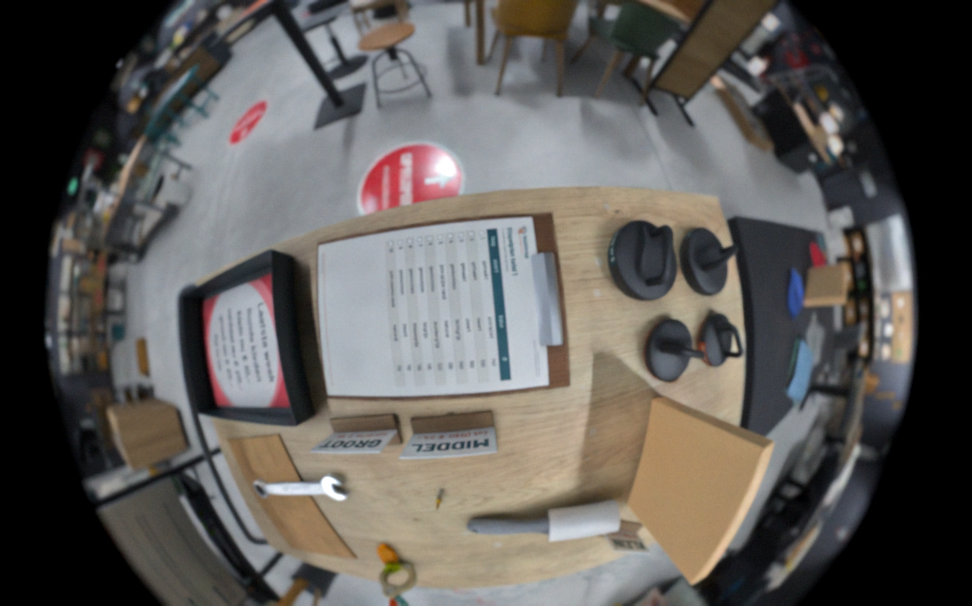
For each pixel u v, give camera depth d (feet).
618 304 0.984
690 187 3.859
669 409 0.817
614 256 0.911
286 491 0.889
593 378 0.969
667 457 0.749
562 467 0.949
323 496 0.937
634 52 2.517
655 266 0.886
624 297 0.985
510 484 0.946
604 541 0.915
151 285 3.827
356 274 0.981
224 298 0.974
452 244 0.985
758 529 3.036
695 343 0.972
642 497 0.821
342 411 0.964
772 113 3.026
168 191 2.939
